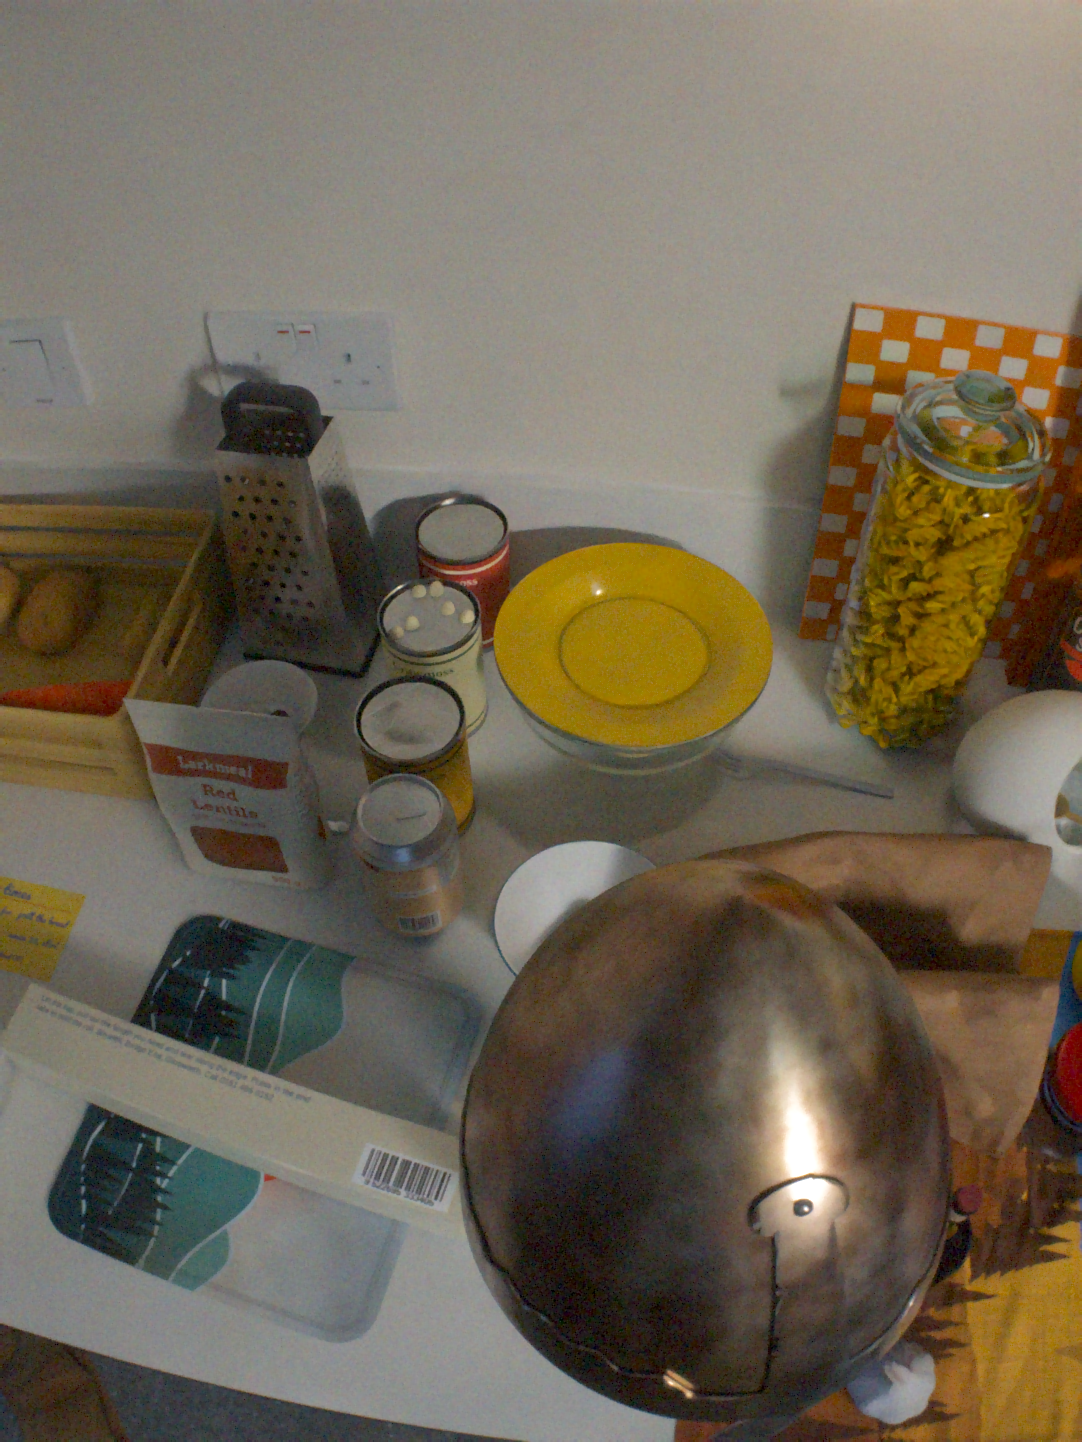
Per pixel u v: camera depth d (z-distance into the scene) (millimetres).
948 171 622
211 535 868
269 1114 611
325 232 722
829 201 655
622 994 320
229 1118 609
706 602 817
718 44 583
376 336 778
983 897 688
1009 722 713
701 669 784
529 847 789
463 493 882
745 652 779
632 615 819
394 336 783
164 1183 630
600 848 723
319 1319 578
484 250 721
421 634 778
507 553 856
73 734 758
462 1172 387
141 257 749
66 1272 591
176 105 649
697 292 726
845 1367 328
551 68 611
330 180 689
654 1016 310
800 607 929
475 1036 695
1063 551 772
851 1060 306
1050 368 711
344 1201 621
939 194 636
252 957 732
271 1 587
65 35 607
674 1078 303
